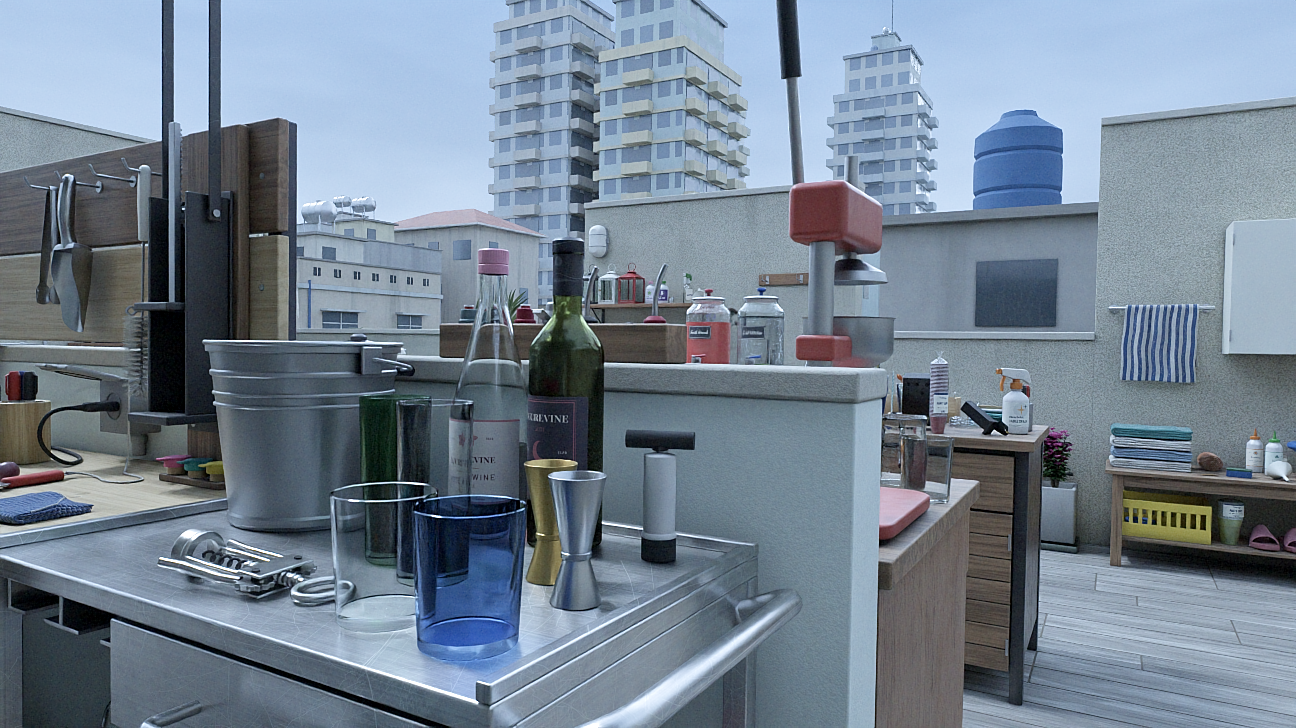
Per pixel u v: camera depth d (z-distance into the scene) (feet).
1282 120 12.529
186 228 3.454
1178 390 13.257
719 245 17.338
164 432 4.329
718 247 17.350
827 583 2.519
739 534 2.665
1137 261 13.517
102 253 4.287
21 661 2.532
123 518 2.823
